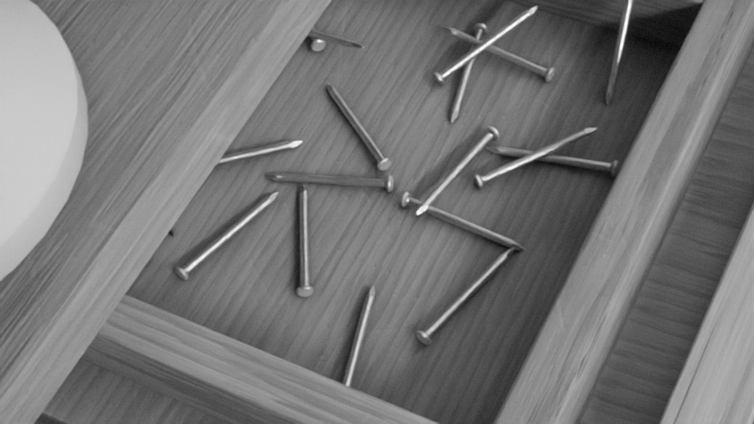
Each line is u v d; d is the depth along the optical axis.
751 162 0.743
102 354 0.666
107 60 0.396
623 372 0.674
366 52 0.798
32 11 0.394
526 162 0.727
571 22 0.795
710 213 0.726
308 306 0.696
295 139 0.764
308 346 0.682
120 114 0.383
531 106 0.760
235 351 0.632
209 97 0.383
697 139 0.701
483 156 0.742
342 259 0.711
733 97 0.772
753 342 0.647
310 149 0.758
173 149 0.373
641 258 0.660
